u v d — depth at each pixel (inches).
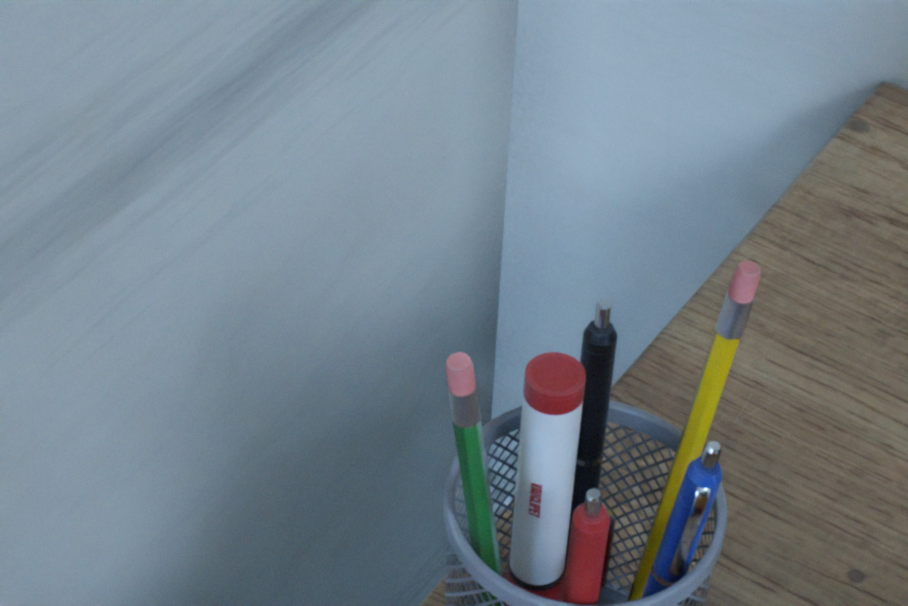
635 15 37.88
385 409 42.43
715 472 21.57
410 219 39.51
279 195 34.71
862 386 29.93
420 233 40.17
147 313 32.71
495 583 22.33
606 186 41.02
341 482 42.13
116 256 31.22
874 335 30.70
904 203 32.89
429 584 49.20
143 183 30.98
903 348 30.52
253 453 38.10
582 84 39.73
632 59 38.57
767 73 36.86
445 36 37.42
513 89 40.94
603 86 39.43
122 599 36.19
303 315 37.41
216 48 31.09
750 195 38.87
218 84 31.57
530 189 42.40
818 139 37.07
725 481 28.53
